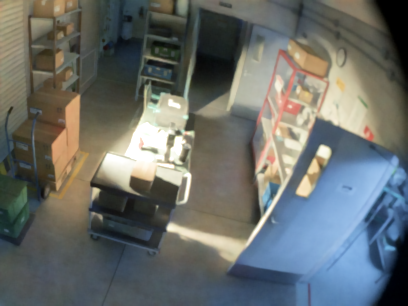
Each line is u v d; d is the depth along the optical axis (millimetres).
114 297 2677
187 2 4509
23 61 4066
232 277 2839
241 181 4122
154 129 3603
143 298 2674
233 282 2785
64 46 5406
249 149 4800
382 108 1622
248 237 3286
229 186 4027
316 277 2676
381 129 1634
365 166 1584
